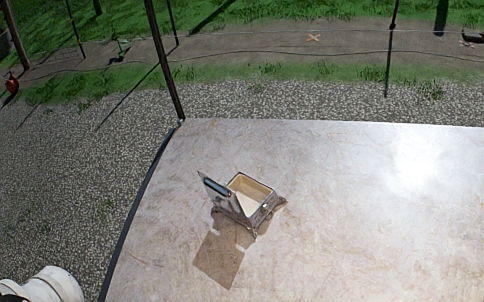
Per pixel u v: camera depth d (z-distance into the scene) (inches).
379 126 47.96
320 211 38.16
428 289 32.77
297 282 32.31
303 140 45.31
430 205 39.66
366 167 42.88
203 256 32.96
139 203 36.45
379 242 36.07
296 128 46.75
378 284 32.86
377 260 34.64
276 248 34.61
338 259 34.40
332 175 41.70
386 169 42.87
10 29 97.77
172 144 43.32
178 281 30.60
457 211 39.29
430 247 36.00
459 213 39.12
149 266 31.11
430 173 42.87
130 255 31.53
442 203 39.94
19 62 125.27
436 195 40.66
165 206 36.53
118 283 29.00
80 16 159.15
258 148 43.86
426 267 34.40
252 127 46.42
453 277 33.76
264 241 35.02
